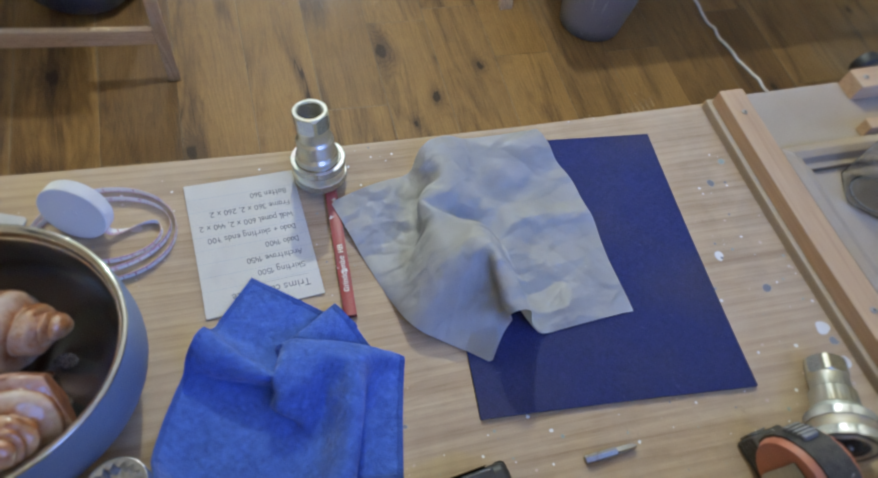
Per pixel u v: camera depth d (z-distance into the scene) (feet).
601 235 2.251
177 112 5.810
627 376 1.994
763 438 1.848
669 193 2.387
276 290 1.980
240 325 1.912
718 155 2.530
